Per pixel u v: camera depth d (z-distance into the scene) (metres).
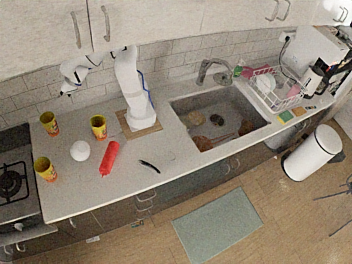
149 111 1.132
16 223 0.911
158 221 1.701
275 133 1.197
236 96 1.476
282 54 1.625
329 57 1.208
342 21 0.945
